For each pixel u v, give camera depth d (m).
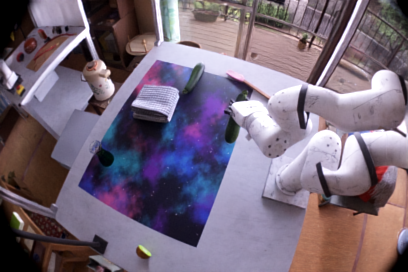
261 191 0.733
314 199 1.613
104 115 0.860
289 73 2.127
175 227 0.655
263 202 0.713
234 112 0.642
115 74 2.213
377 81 0.317
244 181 0.750
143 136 0.819
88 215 0.639
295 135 0.479
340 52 0.748
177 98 0.893
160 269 0.573
